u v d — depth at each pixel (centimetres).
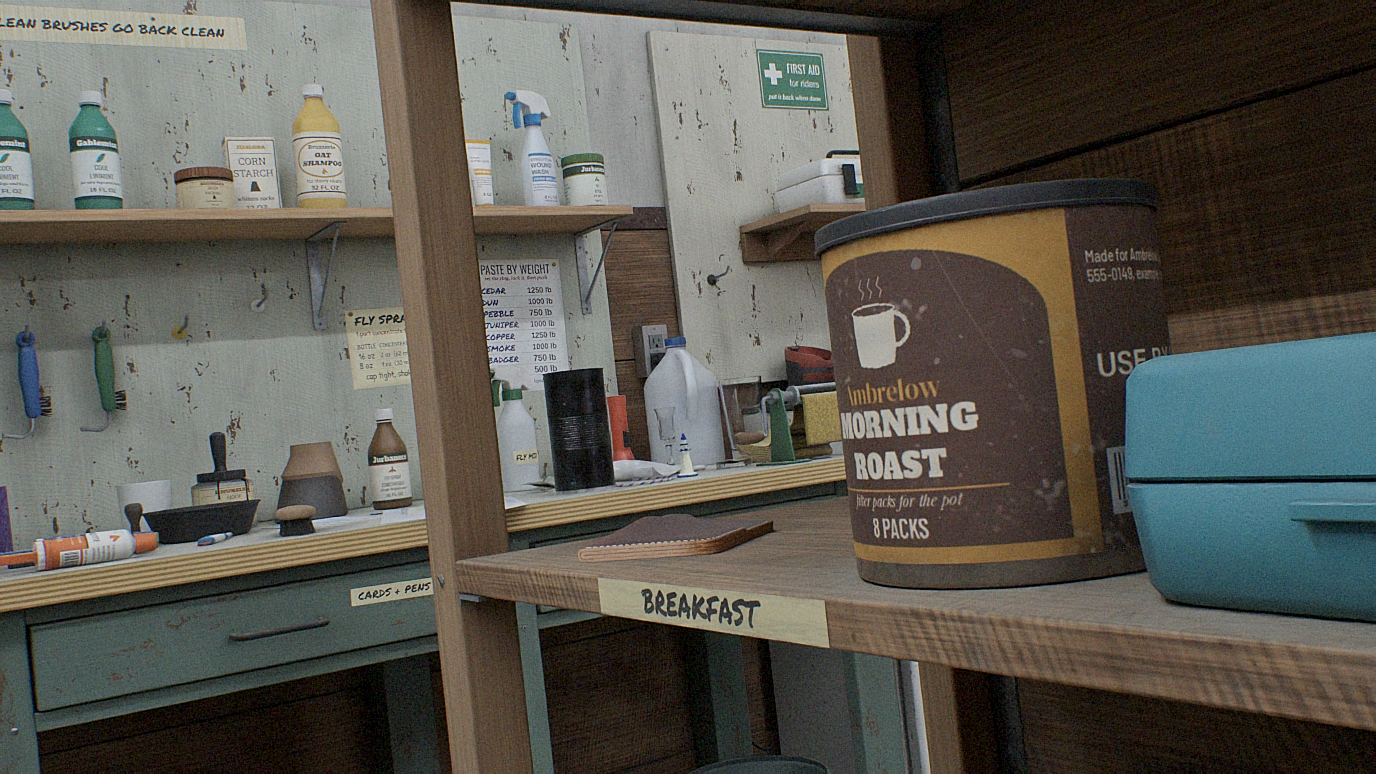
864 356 46.5
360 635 182.3
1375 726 29.3
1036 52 89.2
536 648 197.5
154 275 225.7
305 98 229.9
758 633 49.6
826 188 276.0
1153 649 34.3
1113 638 35.4
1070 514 43.1
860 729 230.6
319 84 244.2
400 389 248.0
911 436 44.9
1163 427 36.3
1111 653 35.5
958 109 95.8
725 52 295.7
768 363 295.3
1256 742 79.2
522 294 263.4
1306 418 32.4
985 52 93.1
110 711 165.3
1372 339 31.1
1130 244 44.7
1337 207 72.1
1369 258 70.9
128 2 227.0
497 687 76.1
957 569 44.1
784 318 298.8
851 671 231.4
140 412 222.8
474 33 262.3
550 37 271.6
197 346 228.7
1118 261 44.2
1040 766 94.3
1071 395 43.2
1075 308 43.4
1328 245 72.8
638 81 284.8
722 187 292.3
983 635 39.5
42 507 213.5
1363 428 31.1
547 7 81.3
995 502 43.5
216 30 234.7
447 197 76.8
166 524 192.8
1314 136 72.9
